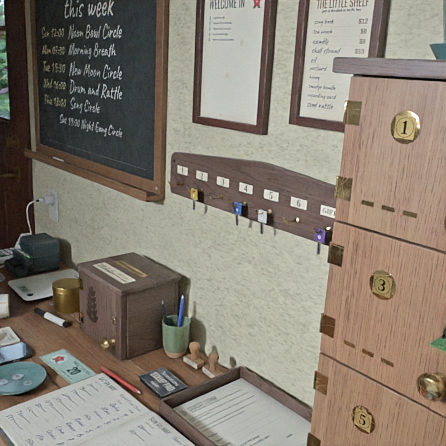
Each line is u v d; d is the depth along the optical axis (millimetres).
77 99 1697
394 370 704
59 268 1875
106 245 1722
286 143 1094
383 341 711
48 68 1817
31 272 1811
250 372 1245
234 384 1237
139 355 1354
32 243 1809
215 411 1137
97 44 1559
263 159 1149
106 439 1027
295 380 1174
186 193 1337
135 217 1567
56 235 1997
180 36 1296
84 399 1151
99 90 1588
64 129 1794
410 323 677
